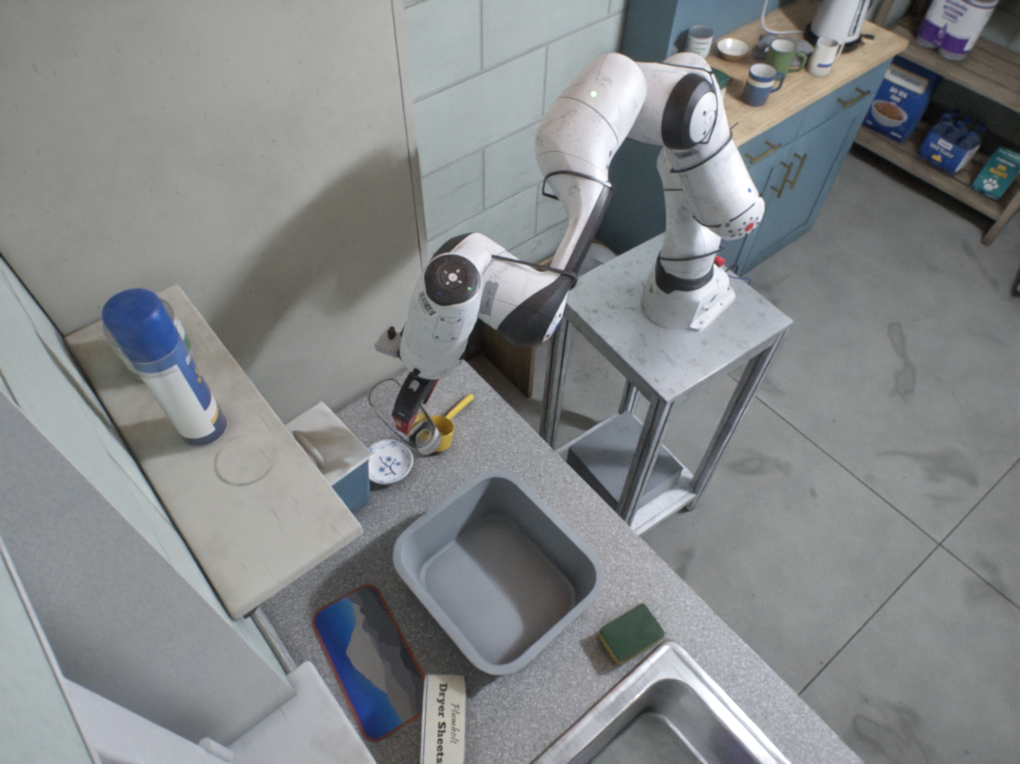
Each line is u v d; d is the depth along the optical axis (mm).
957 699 2024
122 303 682
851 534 2313
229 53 866
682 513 2351
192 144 911
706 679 1170
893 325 2835
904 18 3122
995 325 2840
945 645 2111
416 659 1187
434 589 1252
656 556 1297
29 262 876
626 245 2562
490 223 2245
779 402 2613
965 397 2634
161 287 1021
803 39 2360
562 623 1109
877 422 2566
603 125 944
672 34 1935
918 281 2977
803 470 2449
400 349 983
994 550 2286
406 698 1150
